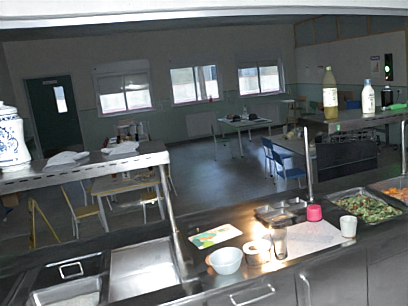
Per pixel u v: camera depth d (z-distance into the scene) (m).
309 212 1.940
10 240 3.903
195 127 9.174
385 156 6.515
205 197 5.050
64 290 1.415
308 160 2.243
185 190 5.415
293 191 2.454
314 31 9.117
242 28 9.414
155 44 8.433
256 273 1.483
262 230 1.890
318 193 2.382
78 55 7.634
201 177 6.047
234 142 8.817
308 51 9.502
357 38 7.485
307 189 2.474
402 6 2.438
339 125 1.919
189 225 2.003
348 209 2.186
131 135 6.793
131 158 1.456
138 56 8.293
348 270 1.724
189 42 8.824
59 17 1.571
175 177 6.155
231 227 1.946
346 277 1.726
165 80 8.713
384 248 1.818
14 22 1.479
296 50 10.122
